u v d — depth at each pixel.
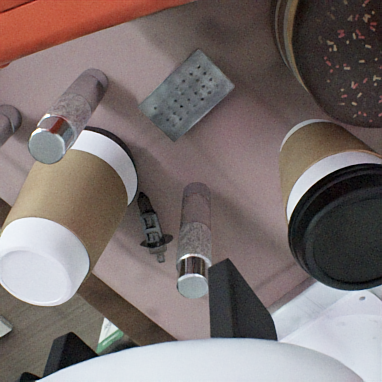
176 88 0.273
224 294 0.075
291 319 0.345
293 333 0.350
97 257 0.233
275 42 0.250
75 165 0.244
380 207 0.187
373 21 0.180
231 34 0.258
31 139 0.190
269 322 0.087
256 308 0.083
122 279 0.350
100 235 0.233
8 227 0.215
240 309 0.074
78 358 0.091
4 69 0.270
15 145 0.297
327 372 0.052
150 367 0.052
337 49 0.186
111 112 0.282
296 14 0.185
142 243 0.320
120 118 0.284
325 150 0.218
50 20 0.104
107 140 0.272
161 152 0.296
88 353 0.095
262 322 0.082
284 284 0.346
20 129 0.291
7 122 0.268
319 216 0.189
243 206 0.314
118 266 0.344
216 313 0.072
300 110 0.278
